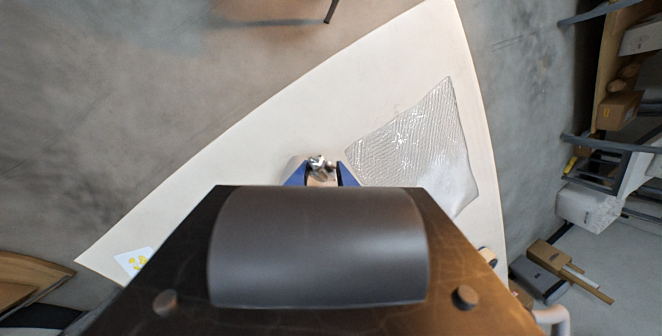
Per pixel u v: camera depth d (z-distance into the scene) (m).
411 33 0.349
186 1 0.762
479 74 1.301
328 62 0.333
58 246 0.955
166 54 0.816
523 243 2.449
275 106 0.336
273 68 0.975
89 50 0.714
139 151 0.925
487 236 0.668
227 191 0.089
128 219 0.329
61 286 1.040
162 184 0.328
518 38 1.280
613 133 1.884
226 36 0.865
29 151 0.777
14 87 0.697
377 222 0.051
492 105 1.430
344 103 0.366
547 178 2.043
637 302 1.813
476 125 0.468
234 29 0.863
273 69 0.976
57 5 0.648
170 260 0.052
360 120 0.386
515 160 1.742
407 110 0.404
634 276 1.933
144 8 0.722
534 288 2.172
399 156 0.440
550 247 2.386
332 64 0.336
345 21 0.979
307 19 0.931
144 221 0.340
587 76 1.644
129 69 0.788
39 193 0.843
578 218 2.125
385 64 0.359
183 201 0.349
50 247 0.945
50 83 0.716
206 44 0.853
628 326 1.742
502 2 1.148
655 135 1.415
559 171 2.080
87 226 0.963
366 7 0.977
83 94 0.761
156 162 0.970
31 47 0.670
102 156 0.874
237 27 0.864
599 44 1.534
